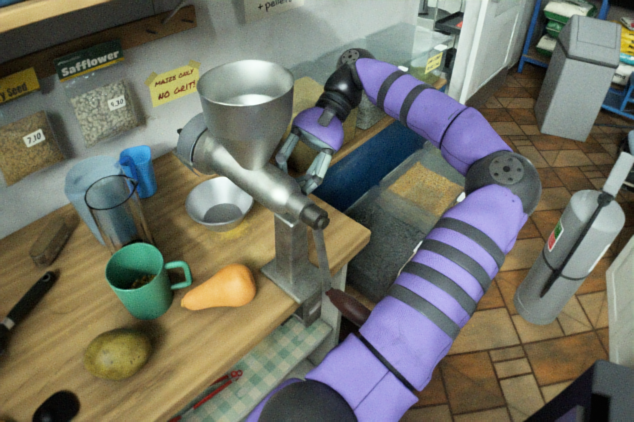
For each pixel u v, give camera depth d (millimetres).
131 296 513
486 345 1372
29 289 552
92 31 683
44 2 363
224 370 528
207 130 606
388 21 1483
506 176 446
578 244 1131
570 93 2389
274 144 522
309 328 986
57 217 724
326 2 1168
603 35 2213
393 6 1467
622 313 1336
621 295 1393
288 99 489
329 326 993
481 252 403
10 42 573
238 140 481
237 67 549
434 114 550
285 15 1061
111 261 548
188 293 578
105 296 589
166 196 797
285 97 479
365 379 351
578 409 195
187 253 679
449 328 370
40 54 609
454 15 3200
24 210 697
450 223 432
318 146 641
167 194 803
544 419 244
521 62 3417
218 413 786
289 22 1085
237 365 889
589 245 1152
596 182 2189
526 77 3394
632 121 2824
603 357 1288
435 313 373
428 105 562
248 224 746
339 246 710
